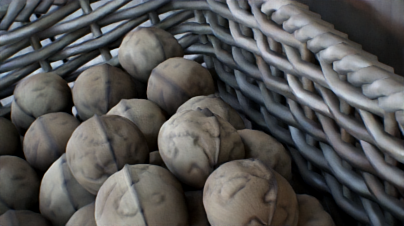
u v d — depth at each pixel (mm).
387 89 294
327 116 362
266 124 428
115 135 312
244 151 309
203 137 298
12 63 451
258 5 387
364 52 318
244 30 419
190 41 480
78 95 395
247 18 402
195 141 298
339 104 343
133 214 275
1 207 344
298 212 277
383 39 381
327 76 335
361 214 349
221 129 301
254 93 426
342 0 408
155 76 387
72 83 619
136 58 411
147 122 359
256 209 263
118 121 319
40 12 447
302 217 286
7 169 351
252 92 427
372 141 324
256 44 409
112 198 281
